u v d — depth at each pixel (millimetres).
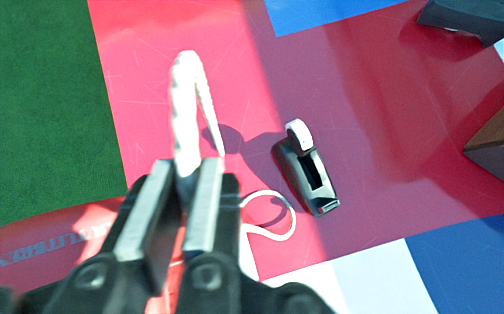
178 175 89
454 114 606
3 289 59
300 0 663
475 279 541
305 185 523
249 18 653
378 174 579
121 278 59
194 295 55
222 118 603
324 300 53
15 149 1522
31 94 1586
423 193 572
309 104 610
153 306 141
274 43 640
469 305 533
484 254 550
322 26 649
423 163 584
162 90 616
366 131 598
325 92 616
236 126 600
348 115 605
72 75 1610
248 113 606
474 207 567
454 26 611
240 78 623
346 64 630
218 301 54
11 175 1493
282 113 606
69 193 1474
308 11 657
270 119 603
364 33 646
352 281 538
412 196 571
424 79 623
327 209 505
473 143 572
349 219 561
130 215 79
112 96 613
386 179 577
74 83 1600
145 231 69
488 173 581
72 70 1617
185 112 89
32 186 1482
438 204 568
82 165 1505
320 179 531
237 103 611
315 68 628
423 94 615
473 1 586
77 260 131
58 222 134
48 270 128
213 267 58
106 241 72
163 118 603
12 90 1590
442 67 628
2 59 1626
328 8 659
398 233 556
